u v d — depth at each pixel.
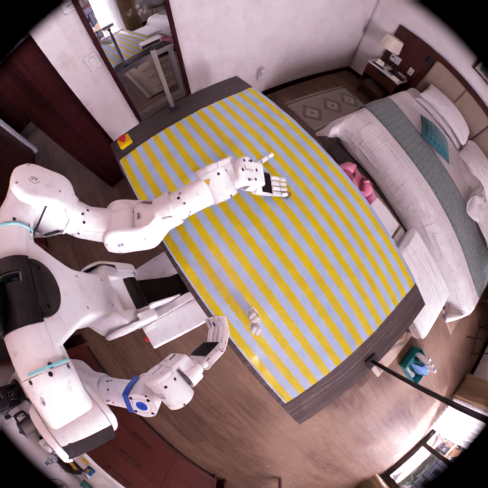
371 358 0.664
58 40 0.306
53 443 0.087
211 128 0.851
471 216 0.947
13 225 0.179
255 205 0.783
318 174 0.810
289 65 1.566
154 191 0.794
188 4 0.560
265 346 0.692
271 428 1.295
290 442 1.256
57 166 1.740
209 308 0.716
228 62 1.211
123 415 1.084
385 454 1.120
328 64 1.791
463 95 0.808
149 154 0.828
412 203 1.090
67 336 0.217
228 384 1.381
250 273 0.738
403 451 1.090
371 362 0.660
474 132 0.971
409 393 1.298
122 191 1.657
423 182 1.022
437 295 0.948
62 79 0.540
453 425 0.805
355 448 1.194
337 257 0.749
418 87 1.312
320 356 0.681
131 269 0.623
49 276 0.228
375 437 1.207
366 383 1.358
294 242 0.759
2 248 0.153
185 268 0.739
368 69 1.528
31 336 0.147
